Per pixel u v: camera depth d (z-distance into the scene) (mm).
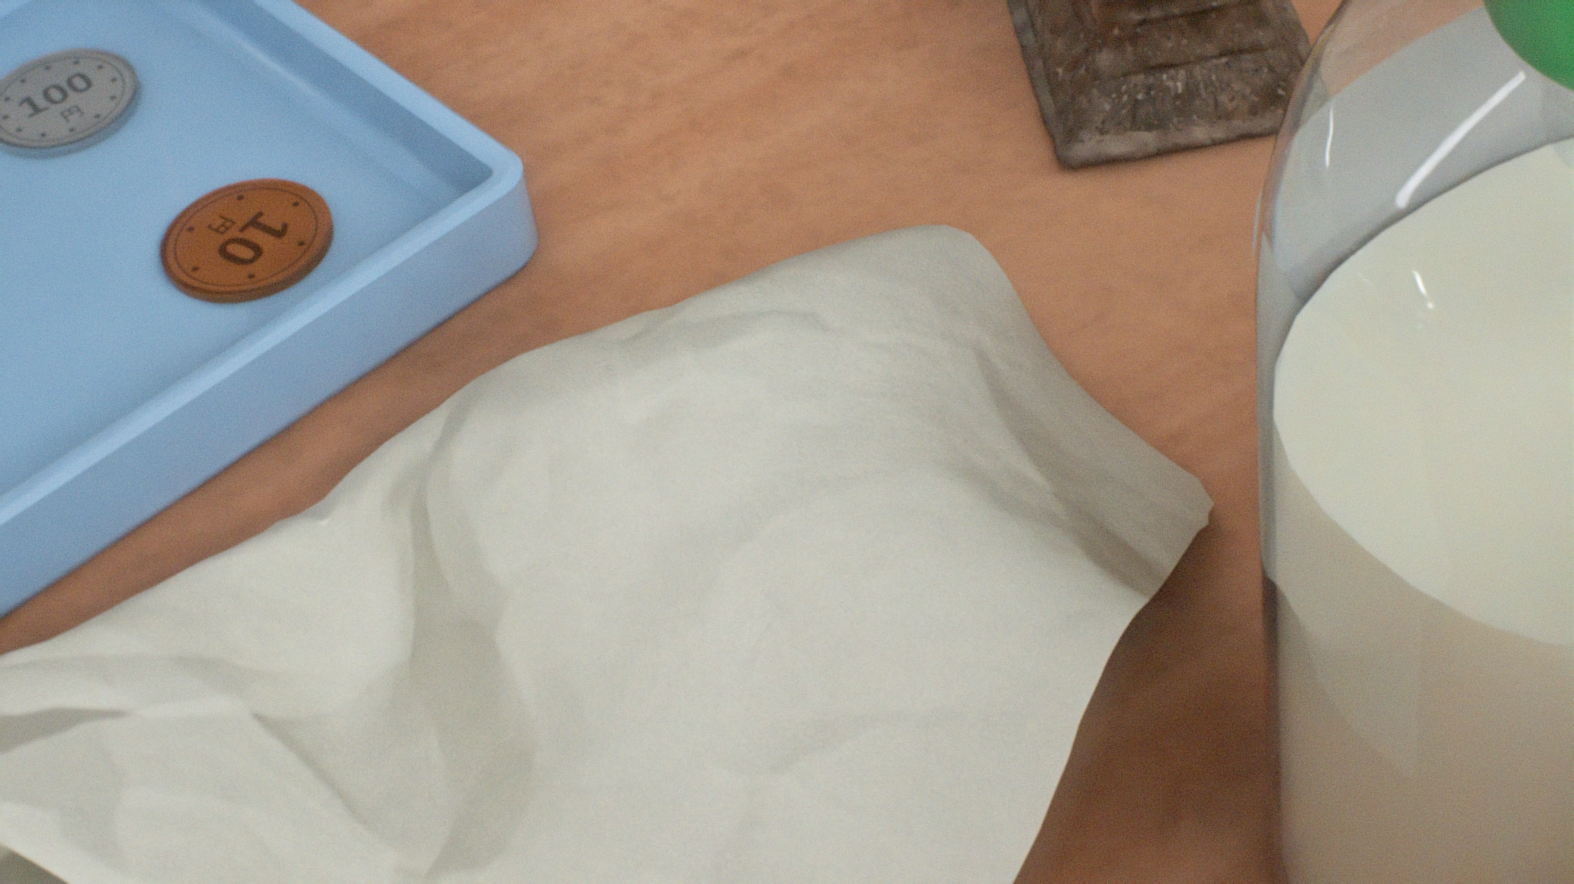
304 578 365
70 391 399
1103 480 352
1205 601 357
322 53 427
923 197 412
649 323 351
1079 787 340
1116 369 385
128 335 406
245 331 404
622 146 427
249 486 389
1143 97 409
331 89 432
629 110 433
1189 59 408
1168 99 409
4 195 429
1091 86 409
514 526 346
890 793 316
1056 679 317
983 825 313
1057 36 421
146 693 343
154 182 428
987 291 361
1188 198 406
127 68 444
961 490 333
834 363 343
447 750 342
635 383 345
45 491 371
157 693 343
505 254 405
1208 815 336
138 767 333
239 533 383
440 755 342
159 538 384
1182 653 352
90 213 424
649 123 430
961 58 432
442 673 347
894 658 322
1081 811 338
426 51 448
